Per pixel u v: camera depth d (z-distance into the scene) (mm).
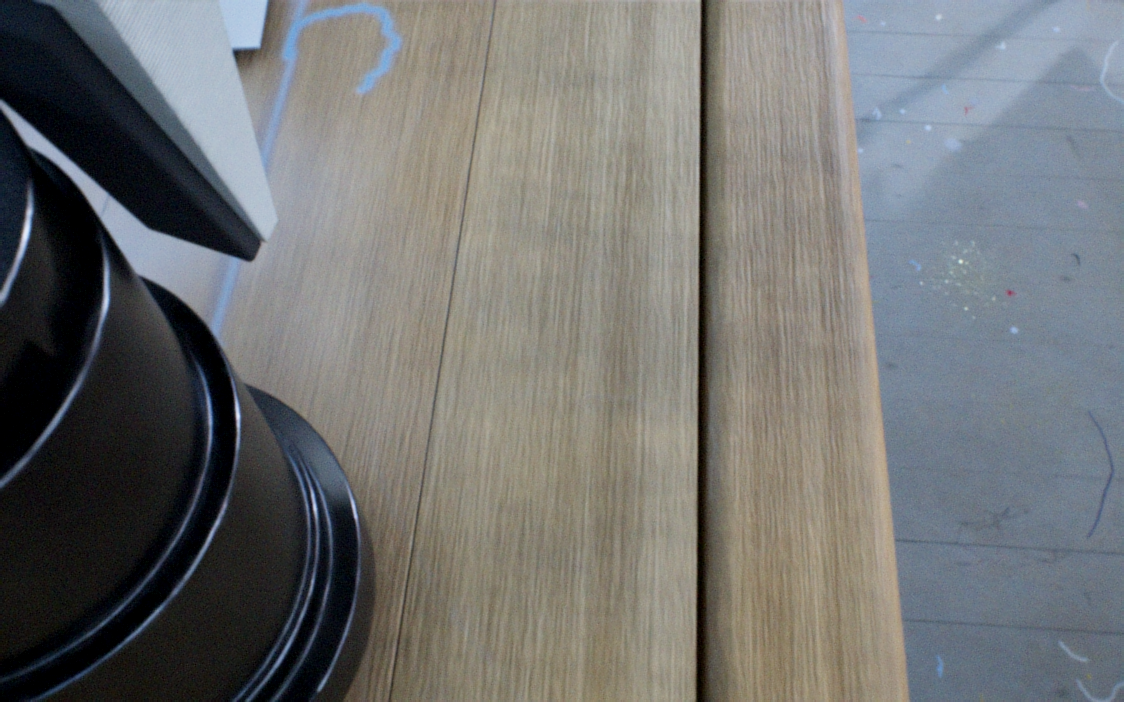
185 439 69
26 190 53
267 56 146
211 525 71
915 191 1299
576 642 104
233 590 76
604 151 137
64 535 59
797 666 103
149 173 66
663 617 105
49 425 54
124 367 60
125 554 65
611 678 102
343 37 148
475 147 137
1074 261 1242
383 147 138
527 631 105
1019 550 1061
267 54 147
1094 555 1057
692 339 122
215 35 61
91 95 55
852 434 115
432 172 135
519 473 114
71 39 52
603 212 132
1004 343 1186
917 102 1375
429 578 108
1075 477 1101
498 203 133
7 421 53
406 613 106
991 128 1351
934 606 1033
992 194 1295
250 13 148
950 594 1039
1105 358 1174
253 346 122
